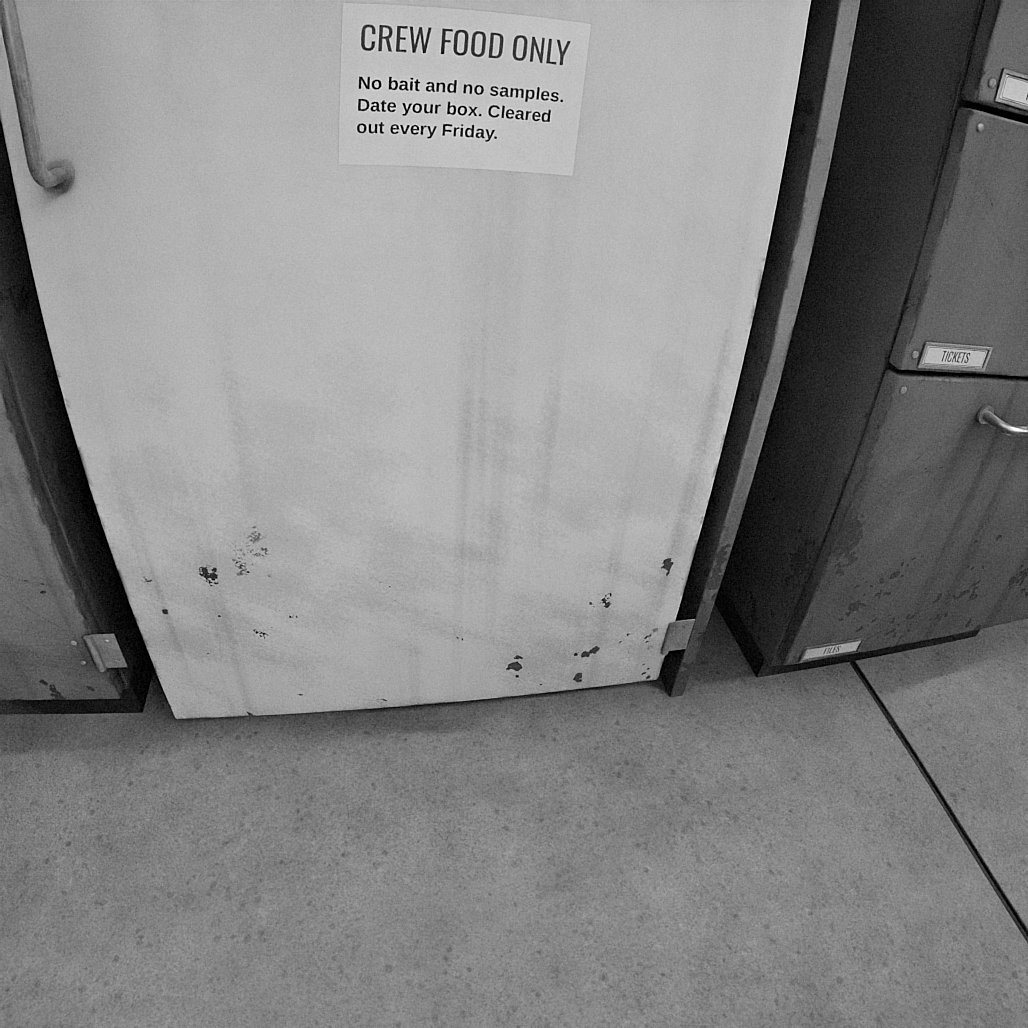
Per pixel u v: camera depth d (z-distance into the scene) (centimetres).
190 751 68.4
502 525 58.4
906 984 50.3
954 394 54.1
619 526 60.8
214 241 41.0
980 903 56.2
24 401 45.6
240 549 55.1
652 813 66.3
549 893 58.8
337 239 42.5
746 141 42.8
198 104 35.9
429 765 69.9
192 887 55.9
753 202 45.5
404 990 50.4
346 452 51.8
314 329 45.8
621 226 45.2
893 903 57.1
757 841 63.5
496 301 47.0
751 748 73.3
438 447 53.0
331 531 55.7
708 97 40.7
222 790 65.0
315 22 34.5
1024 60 37.6
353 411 49.9
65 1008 45.2
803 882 59.6
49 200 36.9
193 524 52.9
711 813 66.3
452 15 35.6
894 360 52.0
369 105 37.9
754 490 76.4
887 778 69.5
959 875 59.0
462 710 76.3
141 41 33.0
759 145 43.1
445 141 40.1
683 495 60.0
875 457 56.6
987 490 62.2
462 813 65.5
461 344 48.4
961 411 55.4
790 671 82.8
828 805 66.9
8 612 53.5
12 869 54.1
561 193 43.3
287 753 69.6
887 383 53.2
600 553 62.3
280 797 65.1
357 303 45.3
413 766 69.7
